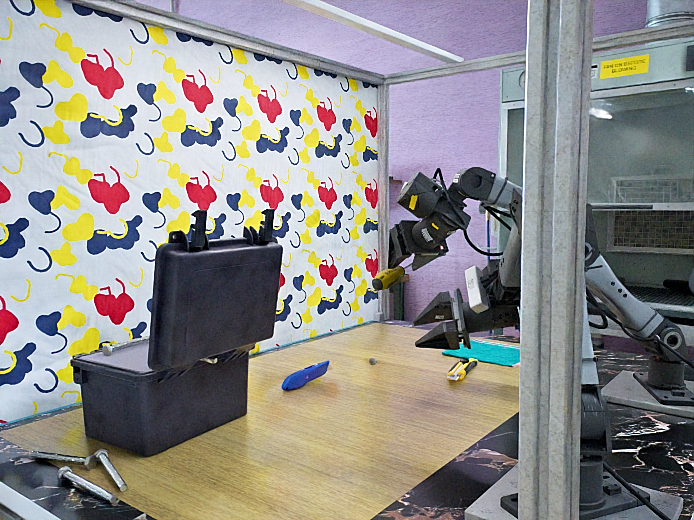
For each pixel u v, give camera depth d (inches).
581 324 14.79
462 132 109.88
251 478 34.98
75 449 39.56
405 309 121.05
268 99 63.43
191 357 37.09
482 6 105.61
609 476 33.00
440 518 30.49
